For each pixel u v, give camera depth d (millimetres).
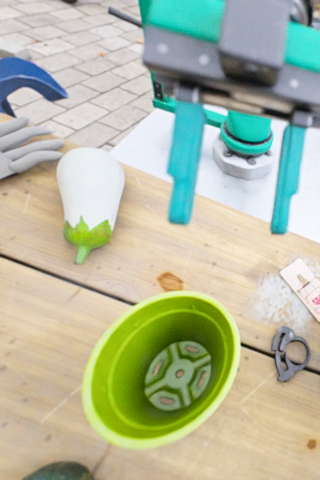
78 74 1711
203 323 291
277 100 161
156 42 137
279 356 345
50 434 251
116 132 1512
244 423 300
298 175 170
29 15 1939
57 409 262
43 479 208
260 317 376
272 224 170
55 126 1408
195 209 452
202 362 318
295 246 470
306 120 168
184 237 415
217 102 177
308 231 664
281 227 168
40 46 1763
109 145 1444
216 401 219
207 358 322
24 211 365
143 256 378
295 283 419
